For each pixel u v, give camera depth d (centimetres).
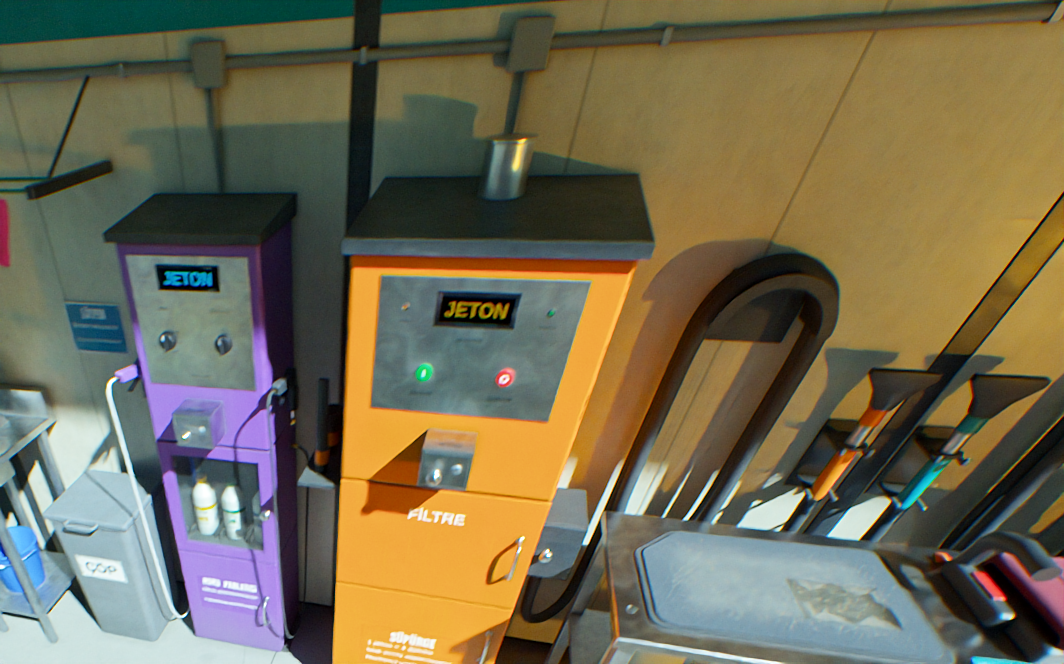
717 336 150.4
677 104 124.5
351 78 137.1
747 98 121.0
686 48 118.7
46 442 231.7
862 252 132.1
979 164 118.2
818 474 166.1
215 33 138.1
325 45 134.0
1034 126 112.8
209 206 154.4
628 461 174.5
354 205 154.0
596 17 119.3
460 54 127.5
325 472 172.1
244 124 148.7
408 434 148.0
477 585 175.4
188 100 148.6
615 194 125.9
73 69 149.7
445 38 127.6
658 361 158.8
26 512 278.5
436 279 121.9
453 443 139.4
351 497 166.4
